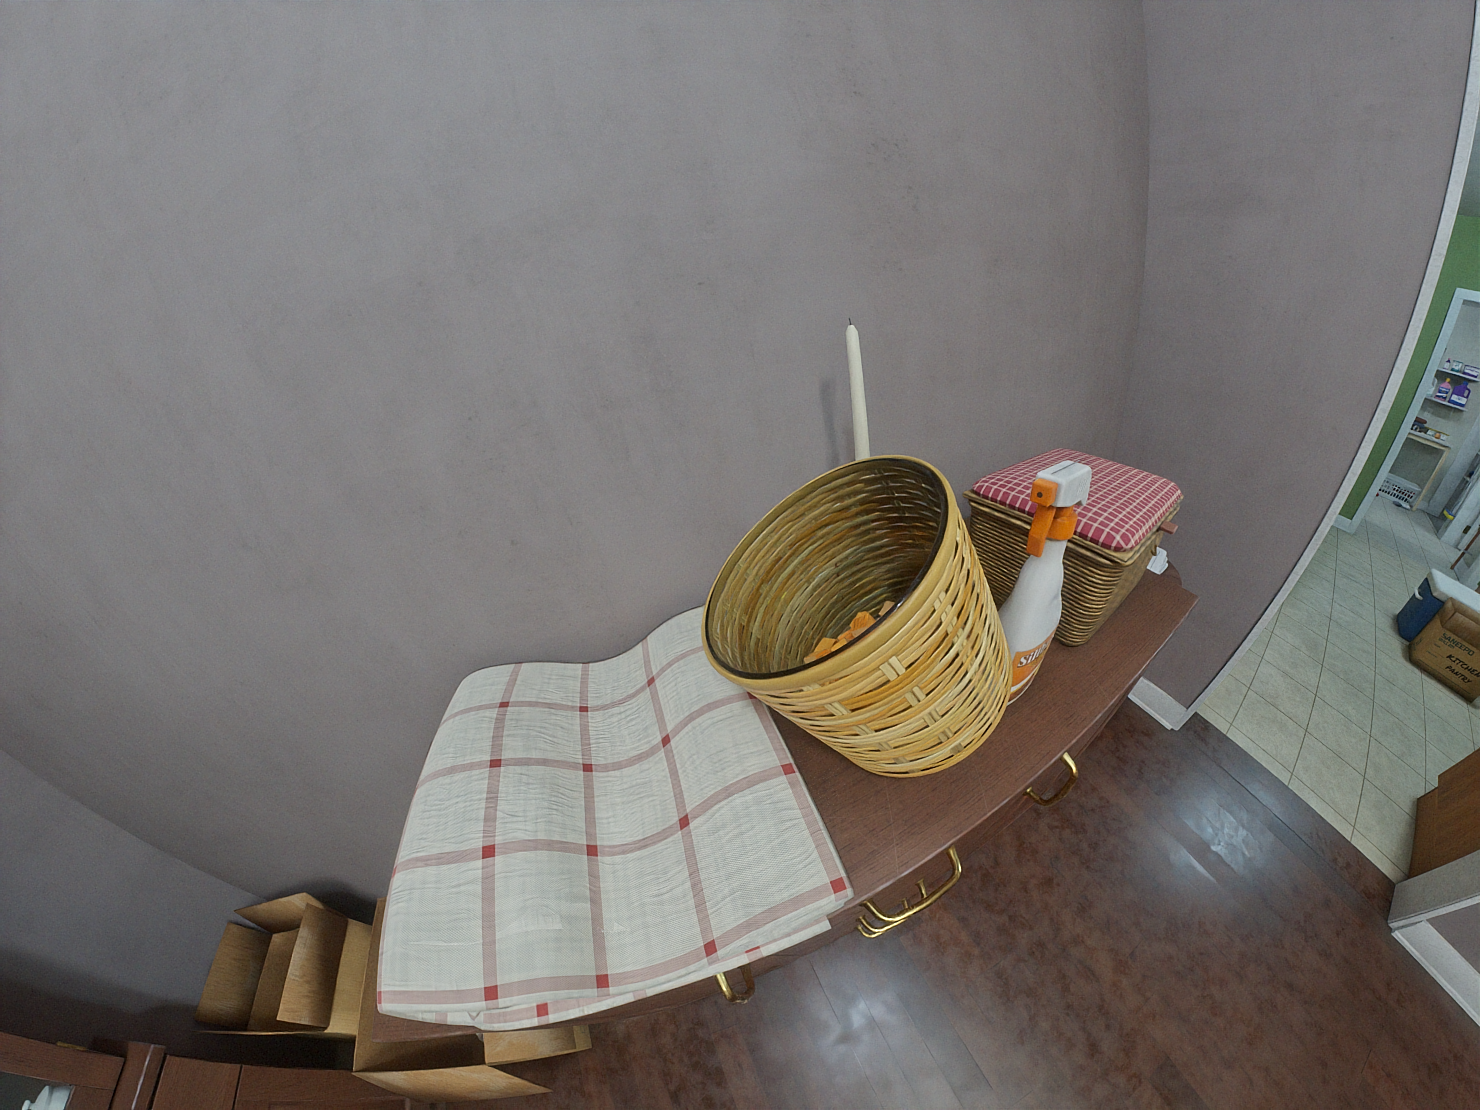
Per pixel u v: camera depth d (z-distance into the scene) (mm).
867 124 273
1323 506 376
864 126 274
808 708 217
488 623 473
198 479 182
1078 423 746
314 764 429
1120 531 297
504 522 414
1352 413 255
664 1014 690
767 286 378
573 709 444
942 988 640
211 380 150
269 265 135
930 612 178
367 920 727
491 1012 194
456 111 142
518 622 493
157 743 229
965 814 295
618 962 220
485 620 469
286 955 450
